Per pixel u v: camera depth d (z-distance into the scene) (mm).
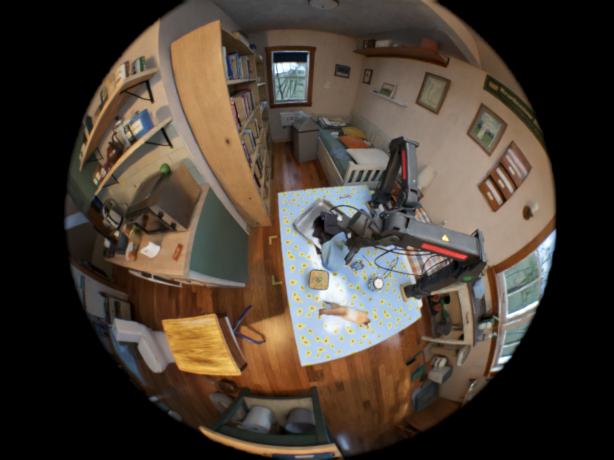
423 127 980
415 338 792
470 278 141
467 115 405
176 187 437
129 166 304
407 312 400
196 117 426
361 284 488
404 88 960
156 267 370
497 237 341
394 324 377
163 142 374
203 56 178
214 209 797
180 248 452
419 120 992
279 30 733
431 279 296
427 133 959
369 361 725
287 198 725
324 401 425
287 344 857
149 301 690
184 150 479
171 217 398
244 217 1293
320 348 338
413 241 231
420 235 216
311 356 317
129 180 366
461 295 497
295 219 616
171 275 400
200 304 940
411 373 485
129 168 313
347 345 343
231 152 683
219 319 458
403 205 417
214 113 455
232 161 738
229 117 505
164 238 469
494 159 298
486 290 338
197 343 323
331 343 350
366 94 1708
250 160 968
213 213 778
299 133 1801
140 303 580
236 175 840
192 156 537
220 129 541
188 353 257
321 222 568
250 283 1169
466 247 146
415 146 383
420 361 566
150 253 370
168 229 455
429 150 1011
